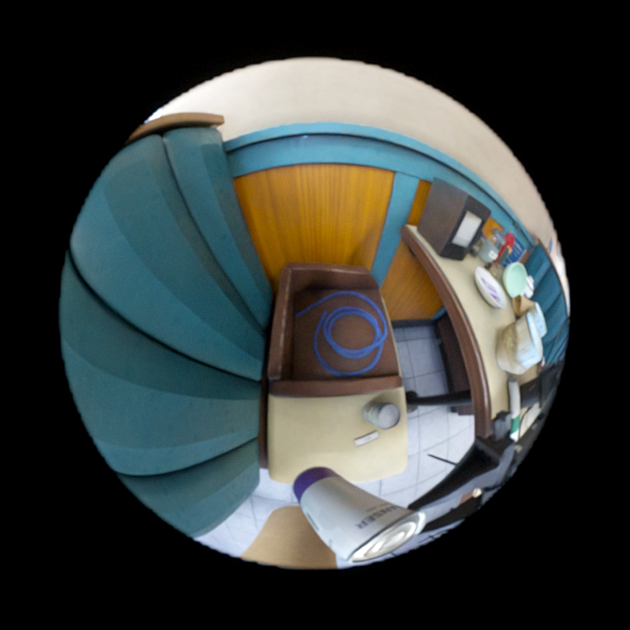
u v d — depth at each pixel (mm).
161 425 68
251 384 324
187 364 142
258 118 112
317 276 398
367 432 312
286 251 451
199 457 101
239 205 248
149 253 77
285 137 160
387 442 288
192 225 139
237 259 270
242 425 225
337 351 338
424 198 257
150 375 78
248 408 266
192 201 126
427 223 258
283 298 314
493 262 259
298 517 260
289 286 342
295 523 209
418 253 291
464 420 523
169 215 89
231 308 248
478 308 177
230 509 72
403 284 578
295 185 271
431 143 117
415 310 768
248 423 250
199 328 165
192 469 81
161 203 72
